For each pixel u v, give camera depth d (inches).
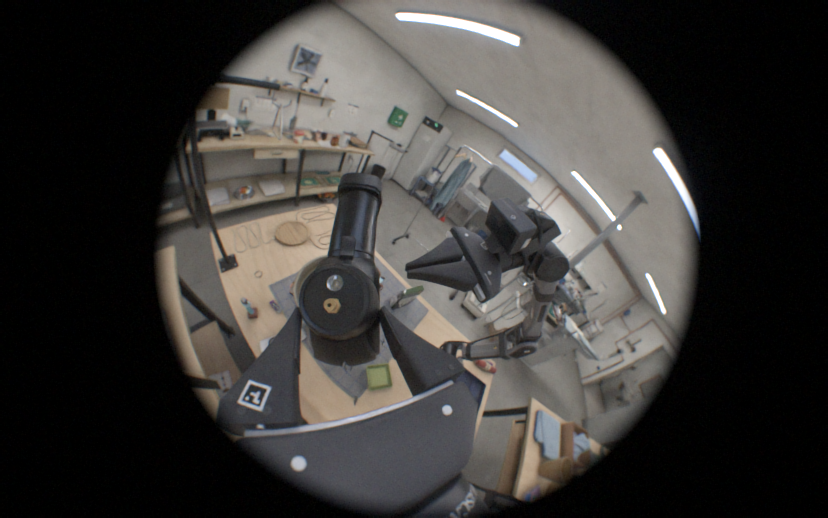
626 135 20.51
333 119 70.23
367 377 16.95
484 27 19.86
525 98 44.43
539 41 16.59
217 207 35.48
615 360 78.57
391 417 2.24
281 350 2.69
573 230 114.82
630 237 57.19
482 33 23.45
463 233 10.29
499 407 52.08
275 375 2.11
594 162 44.34
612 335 97.70
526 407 27.99
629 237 58.43
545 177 113.35
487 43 26.74
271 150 40.93
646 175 22.71
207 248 31.23
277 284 18.49
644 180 24.69
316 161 82.88
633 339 74.32
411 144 135.97
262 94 33.72
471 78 54.79
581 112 28.62
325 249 27.60
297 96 46.13
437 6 18.41
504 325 95.31
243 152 43.90
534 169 116.42
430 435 2.08
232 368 16.65
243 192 45.44
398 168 151.21
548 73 24.63
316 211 32.27
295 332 3.37
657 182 19.95
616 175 36.97
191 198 28.07
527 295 73.99
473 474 27.40
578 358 116.35
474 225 150.48
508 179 59.50
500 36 20.51
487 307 99.08
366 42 44.11
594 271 113.19
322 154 82.65
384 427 2.02
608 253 102.07
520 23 14.52
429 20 24.17
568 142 49.43
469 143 133.22
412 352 4.29
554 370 88.04
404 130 119.60
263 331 13.76
